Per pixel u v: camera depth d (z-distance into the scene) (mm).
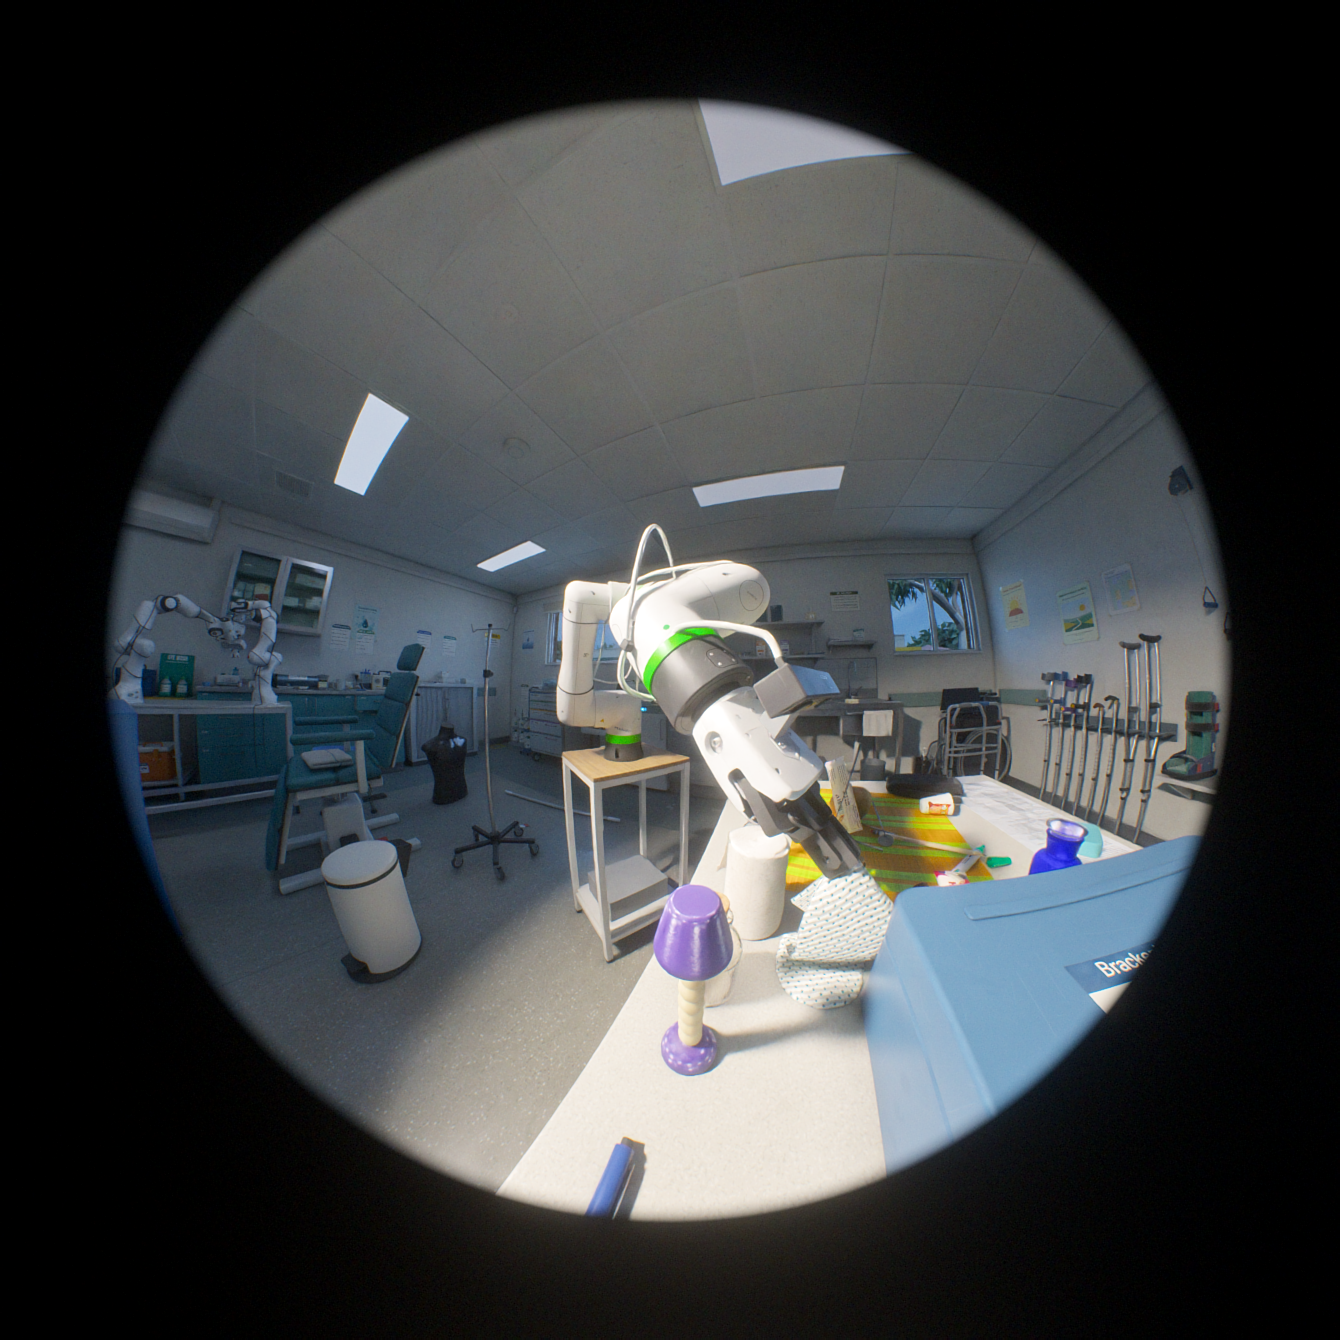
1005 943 50
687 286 528
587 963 632
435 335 532
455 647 3206
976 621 1817
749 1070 72
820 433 1200
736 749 188
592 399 1061
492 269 366
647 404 1113
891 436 1079
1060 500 753
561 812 1848
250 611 771
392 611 2372
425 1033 241
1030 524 1069
